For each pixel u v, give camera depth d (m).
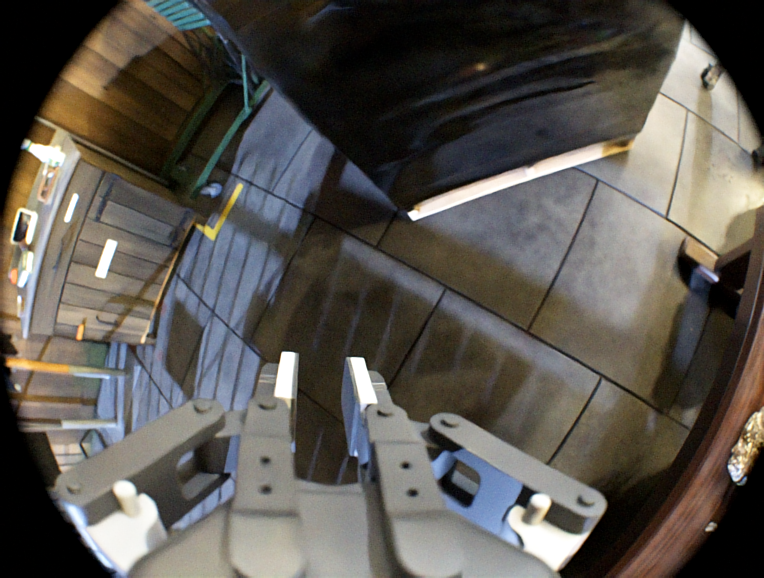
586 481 0.943
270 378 0.121
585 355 1.026
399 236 1.299
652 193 1.011
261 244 1.504
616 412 0.956
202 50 1.438
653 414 0.905
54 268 0.939
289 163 1.542
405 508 0.061
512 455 0.089
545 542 0.064
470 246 1.209
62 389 1.581
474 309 1.171
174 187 1.843
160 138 1.641
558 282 1.093
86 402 1.808
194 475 0.082
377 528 0.061
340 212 1.397
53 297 0.986
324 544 0.054
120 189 1.121
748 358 0.280
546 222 1.134
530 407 1.057
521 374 1.086
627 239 1.029
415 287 1.247
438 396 1.161
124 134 1.407
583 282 1.065
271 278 1.454
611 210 1.062
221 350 1.492
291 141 1.559
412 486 0.067
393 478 0.069
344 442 1.237
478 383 1.126
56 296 1.001
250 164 1.626
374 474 0.076
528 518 0.070
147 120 1.493
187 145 1.828
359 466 0.105
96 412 1.893
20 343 1.184
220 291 1.546
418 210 1.264
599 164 1.094
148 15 1.068
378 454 0.077
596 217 1.078
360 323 1.291
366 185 1.380
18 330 1.161
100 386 1.890
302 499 0.065
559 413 1.022
